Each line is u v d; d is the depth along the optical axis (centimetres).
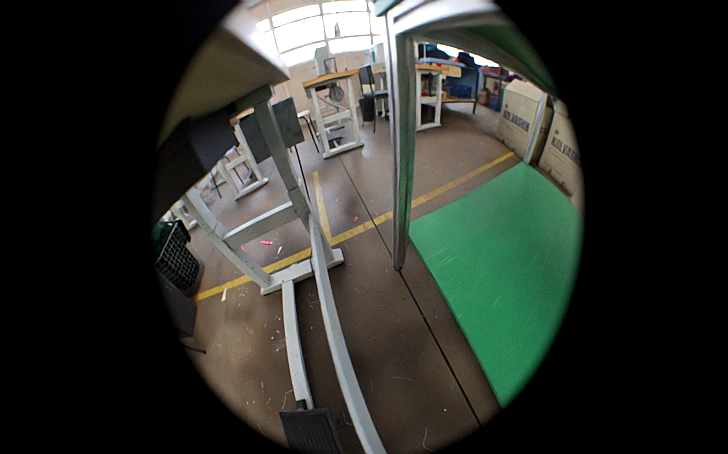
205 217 33.1
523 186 56.3
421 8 10.6
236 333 49.0
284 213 46.5
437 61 160.6
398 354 43.6
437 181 105.5
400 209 41.3
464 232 47.1
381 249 75.6
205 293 63.1
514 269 33.3
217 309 56.6
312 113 327.0
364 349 46.5
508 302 28.1
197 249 94.3
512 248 38.0
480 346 24.0
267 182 149.0
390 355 43.8
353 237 83.3
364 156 148.0
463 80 233.9
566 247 27.7
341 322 54.4
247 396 29.2
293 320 51.3
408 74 21.7
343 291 63.6
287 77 28.7
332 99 149.3
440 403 28.2
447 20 9.2
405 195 40.3
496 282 33.1
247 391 30.8
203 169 14.2
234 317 54.8
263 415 25.2
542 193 49.9
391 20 15.3
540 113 47.3
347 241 82.0
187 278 55.7
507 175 64.1
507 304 27.8
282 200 119.6
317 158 164.8
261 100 26.0
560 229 33.7
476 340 25.3
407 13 12.9
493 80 442.7
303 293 64.4
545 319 19.1
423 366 38.9
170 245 47.7
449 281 37.5
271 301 62.0
